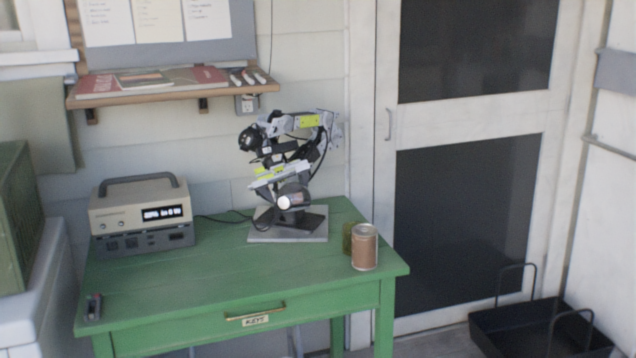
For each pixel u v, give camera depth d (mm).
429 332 2434
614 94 2153
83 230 1834
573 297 2526
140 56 1682
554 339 2345
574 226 2495
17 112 1563
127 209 1593
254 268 1566
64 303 1532
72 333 1586
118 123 1750
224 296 1437
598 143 2175
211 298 1430
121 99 1404
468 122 2129
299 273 1535
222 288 1473
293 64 1851
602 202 2283
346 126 1984
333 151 2007
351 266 1564
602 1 2098
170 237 1679
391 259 1595
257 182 1576
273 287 1472
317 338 2315
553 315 2467
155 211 1619
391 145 2063
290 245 1688
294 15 1796
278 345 2268
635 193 2116
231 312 1468
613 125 2177
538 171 2321
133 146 1795
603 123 2225
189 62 1731
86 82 1529
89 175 1780
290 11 1788
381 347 1664
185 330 1446
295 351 1981
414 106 2036
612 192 2225
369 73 1918
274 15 1777
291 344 2020
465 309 2466
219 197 1941
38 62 1585
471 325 2320
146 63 1694
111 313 1378
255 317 1496
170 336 1439
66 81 1594
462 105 2095
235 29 1738
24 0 1591
